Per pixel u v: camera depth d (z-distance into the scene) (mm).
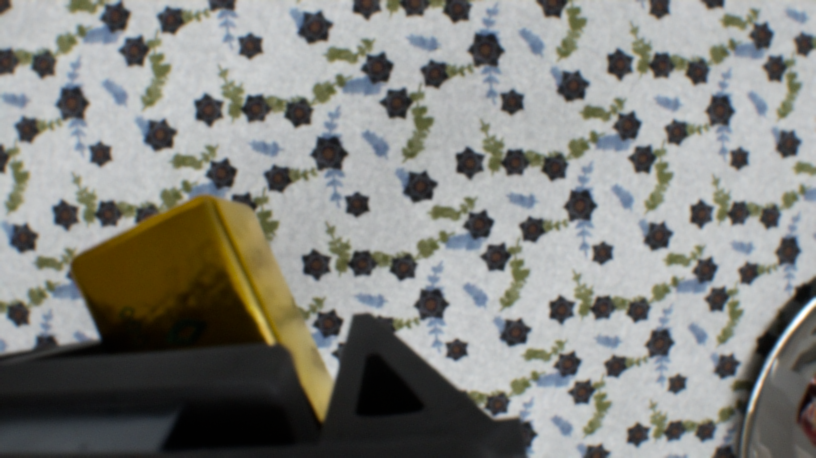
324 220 359
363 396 96
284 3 336
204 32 335
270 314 104
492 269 372
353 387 94
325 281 365
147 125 341
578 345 385
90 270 99
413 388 92
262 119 346
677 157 370
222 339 101
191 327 100
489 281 373
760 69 365
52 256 348
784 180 379
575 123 361
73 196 344
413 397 92
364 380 99
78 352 101
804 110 372
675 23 356
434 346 377
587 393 391
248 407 61
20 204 341
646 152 368
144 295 100
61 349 99
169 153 345
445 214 364
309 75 344
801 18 362
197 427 63
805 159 378
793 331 371
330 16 340
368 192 358
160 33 333
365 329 112
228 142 347
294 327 118
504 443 77
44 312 353
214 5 333
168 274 100
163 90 338
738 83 366
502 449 76
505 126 358
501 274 373
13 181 339
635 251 378
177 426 59
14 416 62
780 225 384
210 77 340
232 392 60
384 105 351
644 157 368
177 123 342
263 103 345
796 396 382
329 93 347
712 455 409
